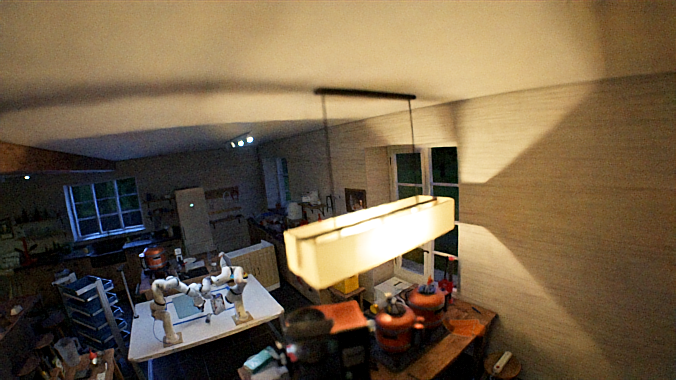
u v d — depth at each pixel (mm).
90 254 4020
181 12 484
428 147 2922
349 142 3457
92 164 3072
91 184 4617
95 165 3220
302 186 4758
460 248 2305
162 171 5279
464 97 1969
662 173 951
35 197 3759
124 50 580
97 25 428
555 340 1568
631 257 1131
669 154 904
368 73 1193
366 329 1429
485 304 2119
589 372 1309
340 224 1761
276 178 6552
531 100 1598
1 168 1017
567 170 1465
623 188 1162
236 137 3731
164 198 5156
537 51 850
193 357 2727
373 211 1920
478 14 601
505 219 1910
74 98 811
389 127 2836
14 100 619
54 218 3845
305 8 564
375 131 3026
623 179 1158
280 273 4825
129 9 416
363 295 3706
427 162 2946
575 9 491
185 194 5031
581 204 1406
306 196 4398
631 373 1044
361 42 810
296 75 1124
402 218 1596
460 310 2155
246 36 673
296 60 931
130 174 4896
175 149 4362
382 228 1504
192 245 5142
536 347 1702
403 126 2671
